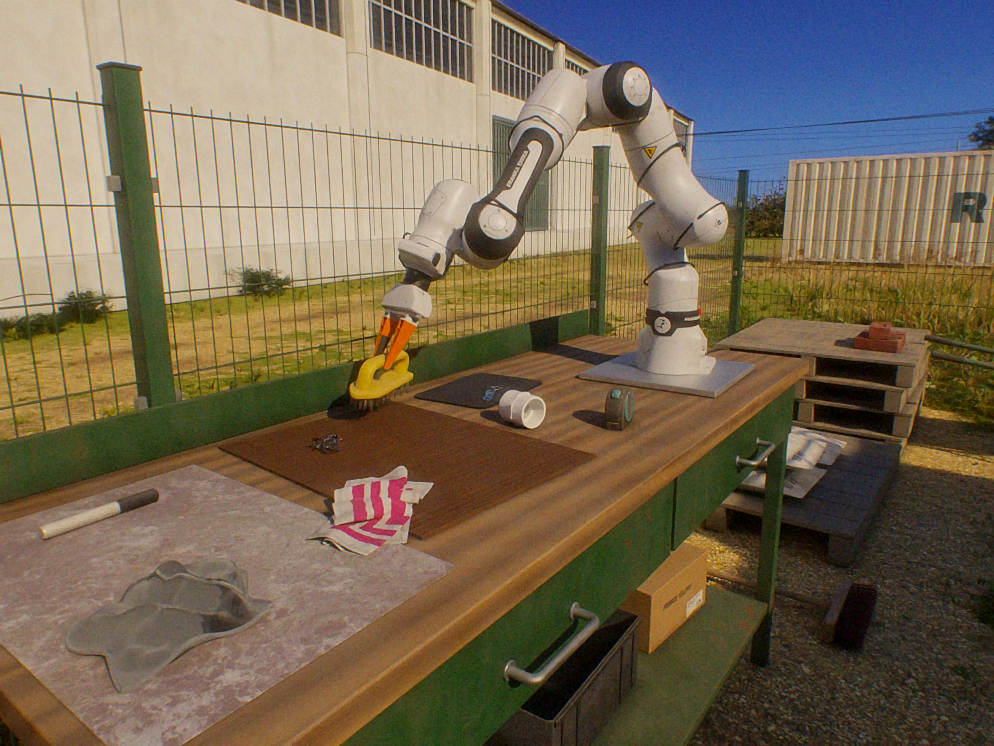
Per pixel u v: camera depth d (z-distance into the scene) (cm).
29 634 60.1
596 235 324.9
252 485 93.5
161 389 158.6
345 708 51.8
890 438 344.9
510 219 113.1
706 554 181.4
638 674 156.8
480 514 84.1
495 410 129.1
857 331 425.9
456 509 84.5
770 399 145.9
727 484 132.4
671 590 168.2
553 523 81.5
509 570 70.7
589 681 129.7
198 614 58.5
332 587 67.5
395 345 117.7
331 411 129.0
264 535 78.6
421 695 61.6
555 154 122.7
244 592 65.0
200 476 96.6
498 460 101.4
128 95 144.9
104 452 97.4
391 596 65.8
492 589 67.2
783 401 161.9
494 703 72.0
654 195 142.7
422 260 115.4
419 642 58.9
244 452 105.4
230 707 51.0
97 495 90.1
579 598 85.5
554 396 138.9
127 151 146.1
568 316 199.6
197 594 60.9
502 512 84.6
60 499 89.2
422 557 73.3
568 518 82.8
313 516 83.5
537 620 77.4
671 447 108.0
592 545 86.6
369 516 79.7
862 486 282.4
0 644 58.9
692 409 129.1
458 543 76.6
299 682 53.9
